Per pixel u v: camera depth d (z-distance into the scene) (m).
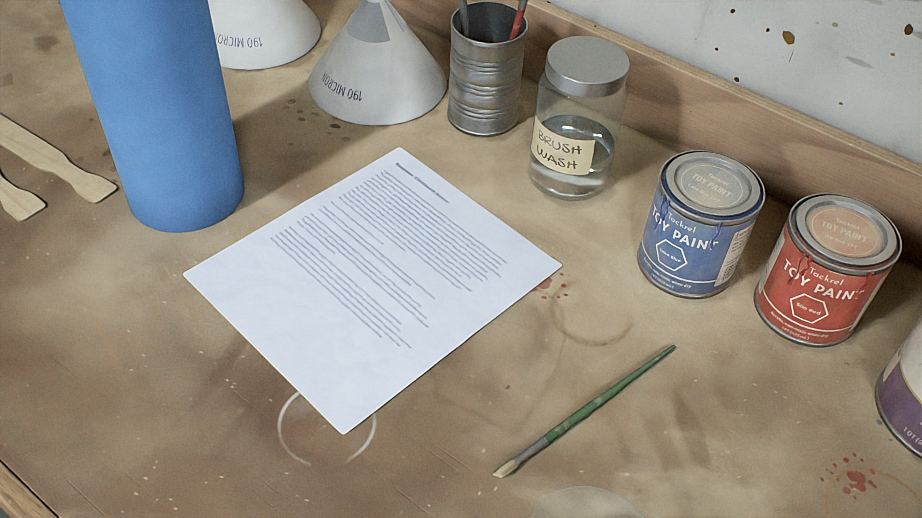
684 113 0.841
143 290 0.721
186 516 0.588
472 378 0.675
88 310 0.704
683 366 0.691
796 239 0.660
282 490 0.604
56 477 0.604
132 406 0.645
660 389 0.675
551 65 0.733
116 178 0.812
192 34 0.647
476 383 0.672
